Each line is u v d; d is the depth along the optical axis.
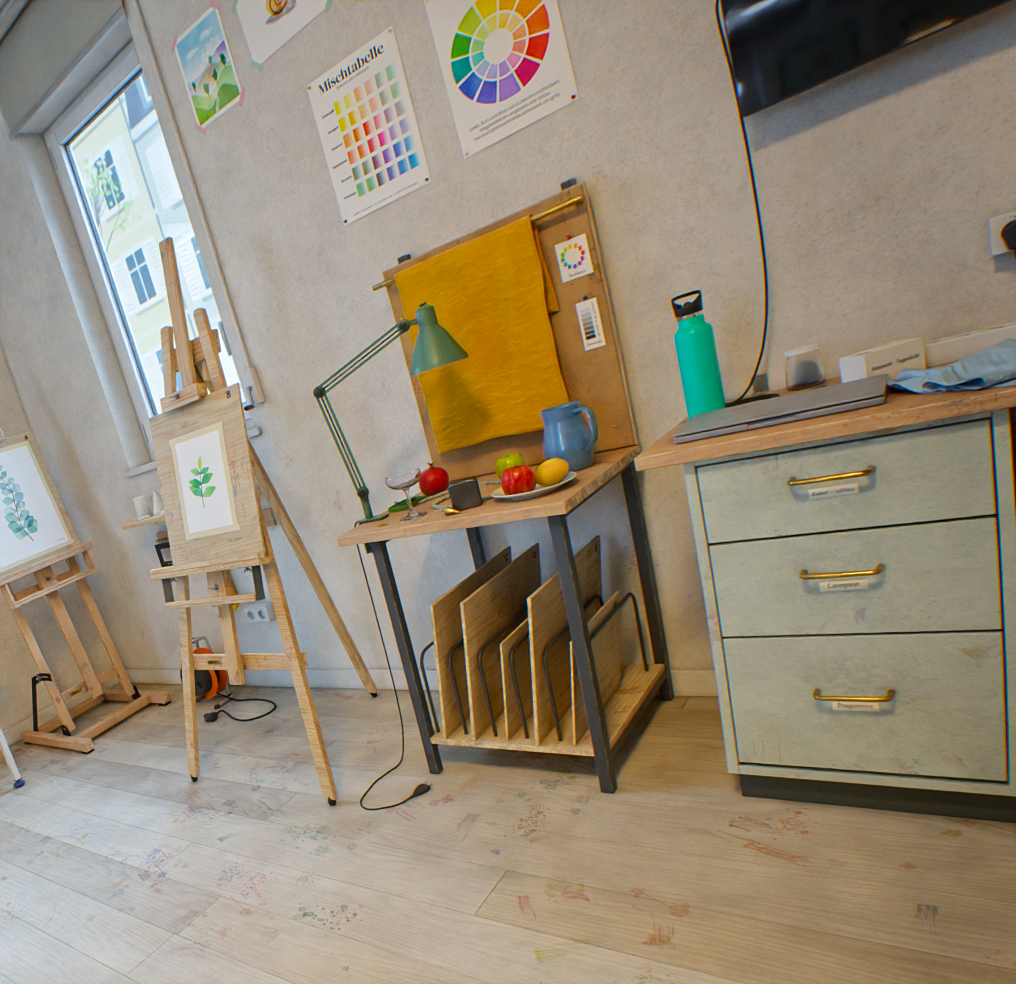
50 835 2.586
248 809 2.299
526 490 1.682
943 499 1.129
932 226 1.356
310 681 3.100
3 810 2.944
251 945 1.680
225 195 2.494
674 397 1.797
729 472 1.336
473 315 1.961
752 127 1.490
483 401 2.041
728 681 1.475
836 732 1.363
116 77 2.747
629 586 2.053
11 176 3.215
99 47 2.643
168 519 2.418
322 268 2.350
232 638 2.308
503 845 1.710
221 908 1.855
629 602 2.069
